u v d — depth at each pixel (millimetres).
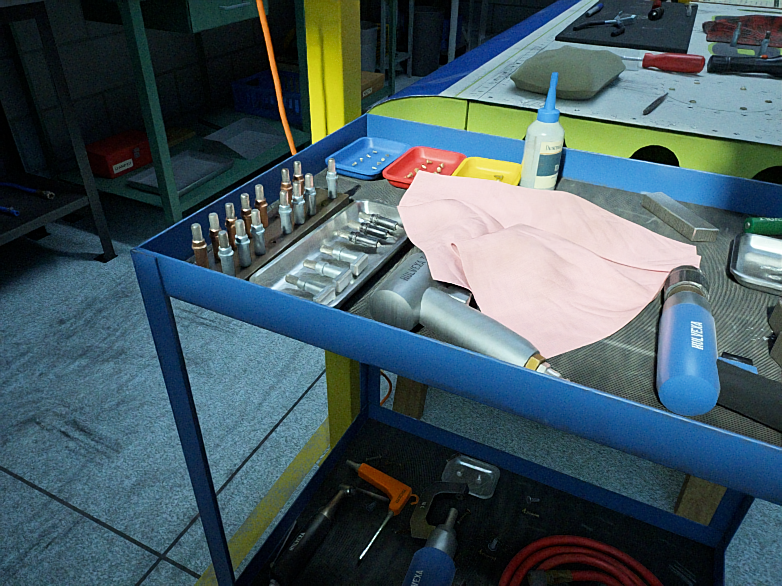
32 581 1119
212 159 2355
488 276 537
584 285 549
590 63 865
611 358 479
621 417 390
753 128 770
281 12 3242
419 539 956
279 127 2717
